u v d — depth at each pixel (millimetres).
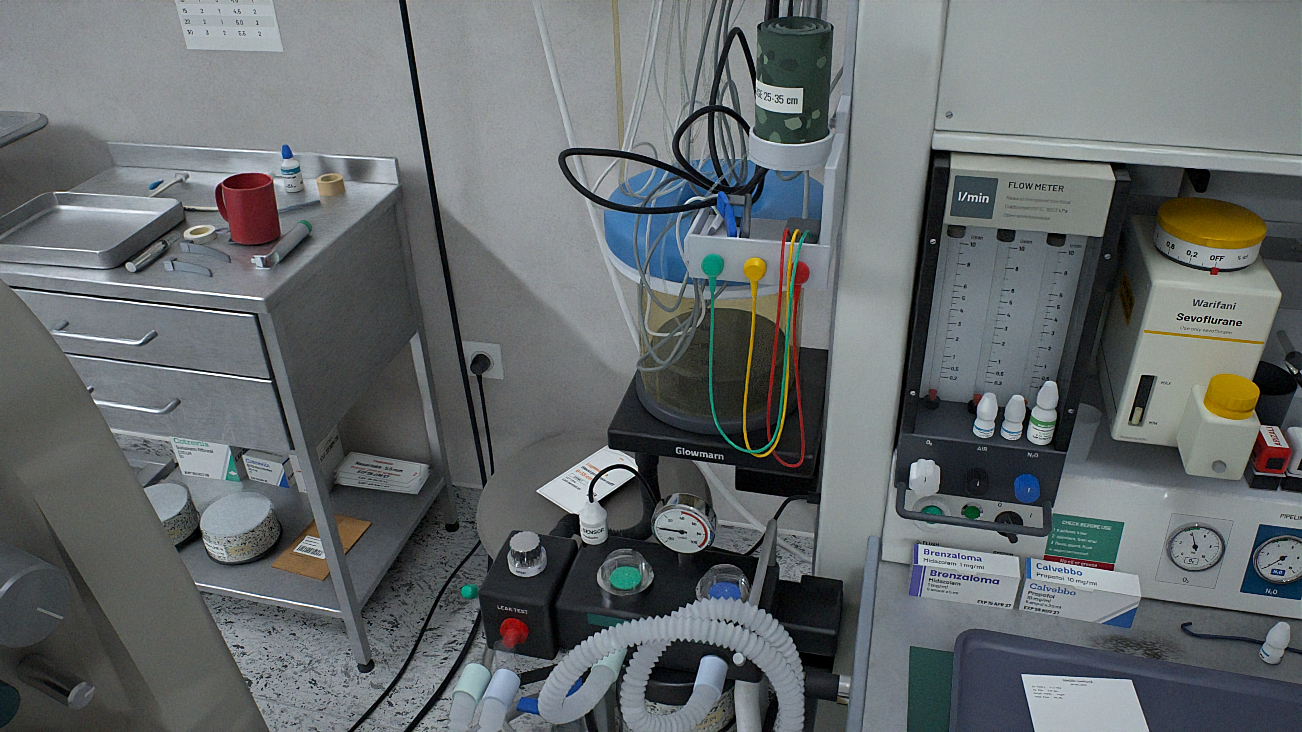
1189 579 1026
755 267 827
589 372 2039
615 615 1057
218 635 710
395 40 1753
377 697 1910
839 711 1304
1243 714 911
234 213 1619
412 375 2162
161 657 667
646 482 1136
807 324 1855
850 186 919
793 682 914
